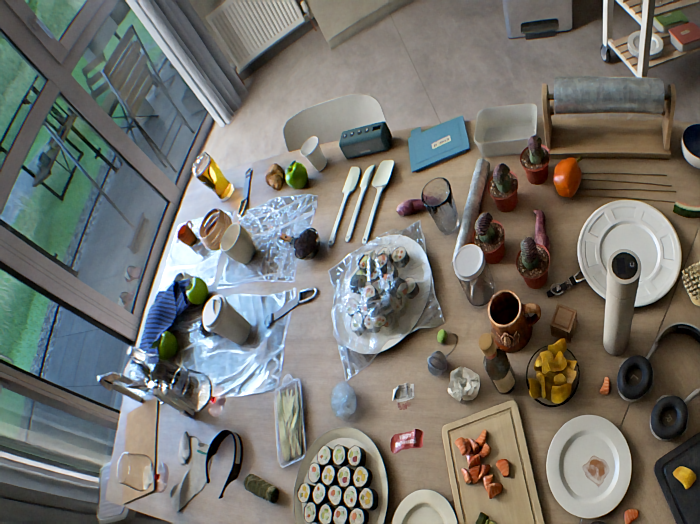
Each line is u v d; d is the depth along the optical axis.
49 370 2.005
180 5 1.655
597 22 2.332
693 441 0.892
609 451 0.897
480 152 1.123
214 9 1.915
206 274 1.098
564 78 0.941
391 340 0.980
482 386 0.952
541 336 0.974
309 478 0.883
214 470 0.933
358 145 1.110
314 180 1.149
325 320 1.018
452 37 2.369
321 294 1.039
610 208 1.031
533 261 0.931
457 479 0.894
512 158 1.111
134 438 0.967
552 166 1.096
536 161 1.019
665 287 0.970
